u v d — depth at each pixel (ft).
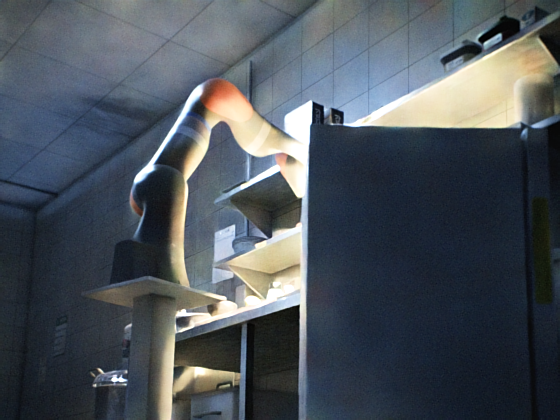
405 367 4.856
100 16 14.293
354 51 12.775
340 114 12.328
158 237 8.854
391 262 4.991
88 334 19.310
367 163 5.121
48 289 21.719
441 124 10.791
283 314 9.479
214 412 10.202
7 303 22.336
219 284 14.996
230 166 15.266
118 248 8.808
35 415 21.143
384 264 4.986
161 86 16.469
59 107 17.433
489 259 5.019
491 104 10.287
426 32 11.546
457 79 9.708
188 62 15.594
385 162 5.127
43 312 21.766
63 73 16.116
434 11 11.481
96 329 18.998
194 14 14.150
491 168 5.144
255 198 13.335
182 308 9.418
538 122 8.561
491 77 9.672
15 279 22.573
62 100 17.140
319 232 5.014
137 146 18.598
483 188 5.115
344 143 5.143
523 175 5.203
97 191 20.057
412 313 4.928
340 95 12.899
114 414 12.758
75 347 19.796
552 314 4.960
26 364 22.183
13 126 18.347
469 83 9.797
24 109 17.573
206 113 9.692
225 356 12.098
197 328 10.683
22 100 17.203
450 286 4.973
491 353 4.895
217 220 15.373
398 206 5.069
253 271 13.440
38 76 16.260
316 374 4.826
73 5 14.030
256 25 14.413
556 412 4.835
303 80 13.762
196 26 14.480
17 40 15.096
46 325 21.469
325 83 13.258
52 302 21.371
